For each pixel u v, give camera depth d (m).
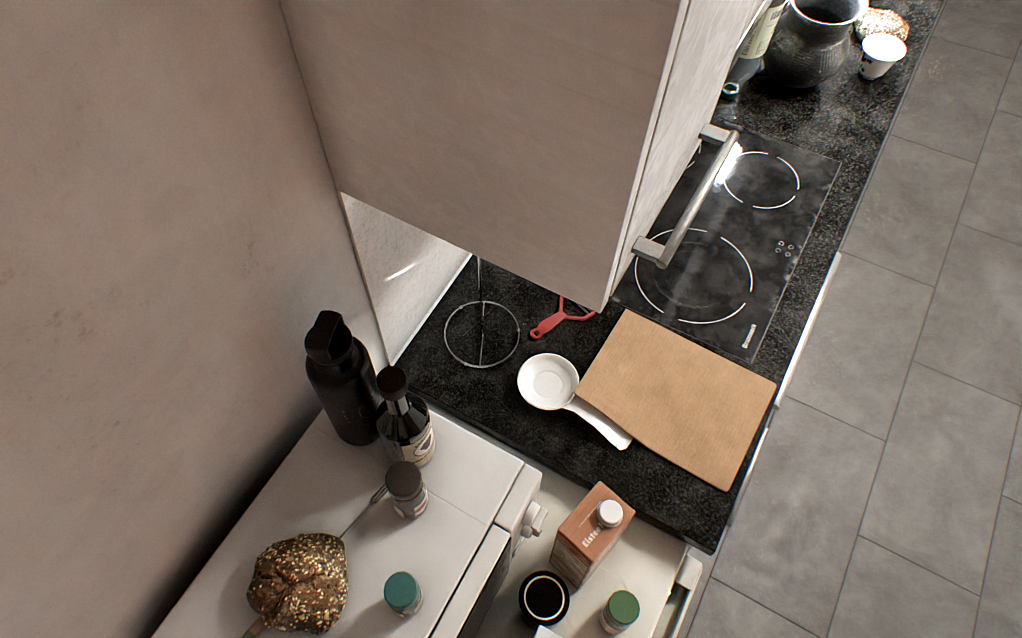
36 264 0.535
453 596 0.890
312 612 0.850
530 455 1.186
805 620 1.878
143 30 0.529
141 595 0.869
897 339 2.288
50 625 0.742
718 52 0.671
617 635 1.077
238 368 0.833
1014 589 1.921
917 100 2.811
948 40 2.976
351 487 0.956
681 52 0.508
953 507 2.024
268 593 0.851
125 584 0.828
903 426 2.143
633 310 1.300
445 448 0.982
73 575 0.737
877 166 2.646
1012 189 2.588
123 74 0.530
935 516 2.012
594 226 0.649
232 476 0.935
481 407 1.205
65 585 0.733
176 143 0.602
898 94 1.569
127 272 0.617
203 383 0.786
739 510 2.017
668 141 0.640
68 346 0.596
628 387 1.213
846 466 2.082
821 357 2.257
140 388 0.698
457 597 0.888
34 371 0.577
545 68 0.535
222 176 0.668
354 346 0.817
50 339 0.577
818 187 1.442
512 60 0.546
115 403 0.676
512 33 0.526
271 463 1.018
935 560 1.954
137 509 0.783
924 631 1.868
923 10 1.703
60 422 0.626
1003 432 2.134
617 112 0.532
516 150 0.623
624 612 0.995
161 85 0.564
